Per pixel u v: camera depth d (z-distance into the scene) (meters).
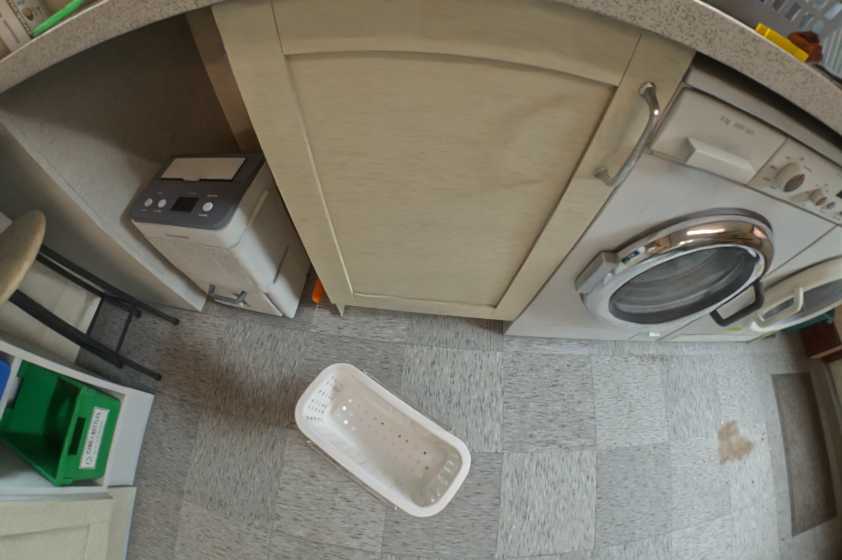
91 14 0.165
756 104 0.208
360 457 0.489
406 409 0.476
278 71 0.285
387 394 0.488
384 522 0.664
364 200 0.474
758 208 0.333
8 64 0.178
